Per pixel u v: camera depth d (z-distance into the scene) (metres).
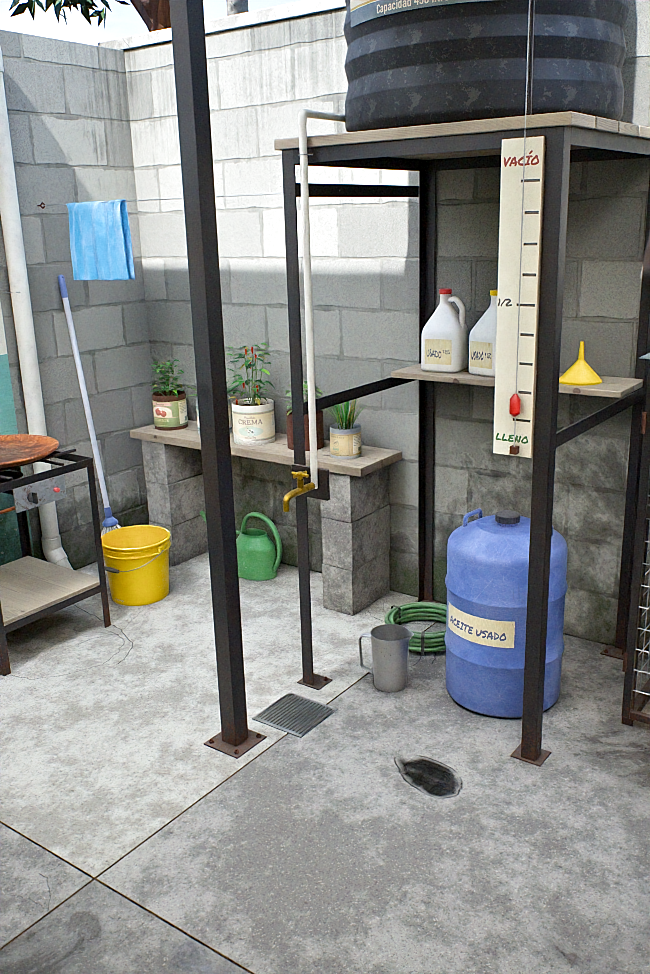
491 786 2.511
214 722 2.872
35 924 2.061
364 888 2.143
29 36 3.576
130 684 3.125
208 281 2.327
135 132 4.046
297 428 2.819
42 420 3.804
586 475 3.190
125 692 3.072
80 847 2.313
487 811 2.407
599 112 2.368
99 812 2.448
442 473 3.544
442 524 3.605
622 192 2.874
